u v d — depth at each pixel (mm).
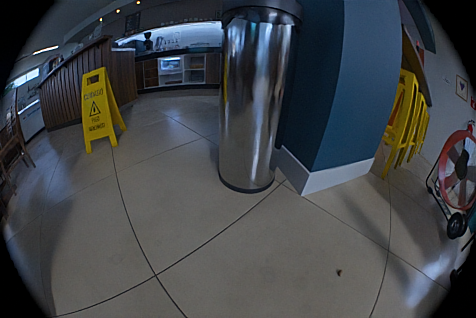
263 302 279
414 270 202
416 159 1150
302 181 583
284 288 310
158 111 1523
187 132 1055
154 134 1017
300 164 588
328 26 289
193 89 2905
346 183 686
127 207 483
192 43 2733
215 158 801
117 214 446
